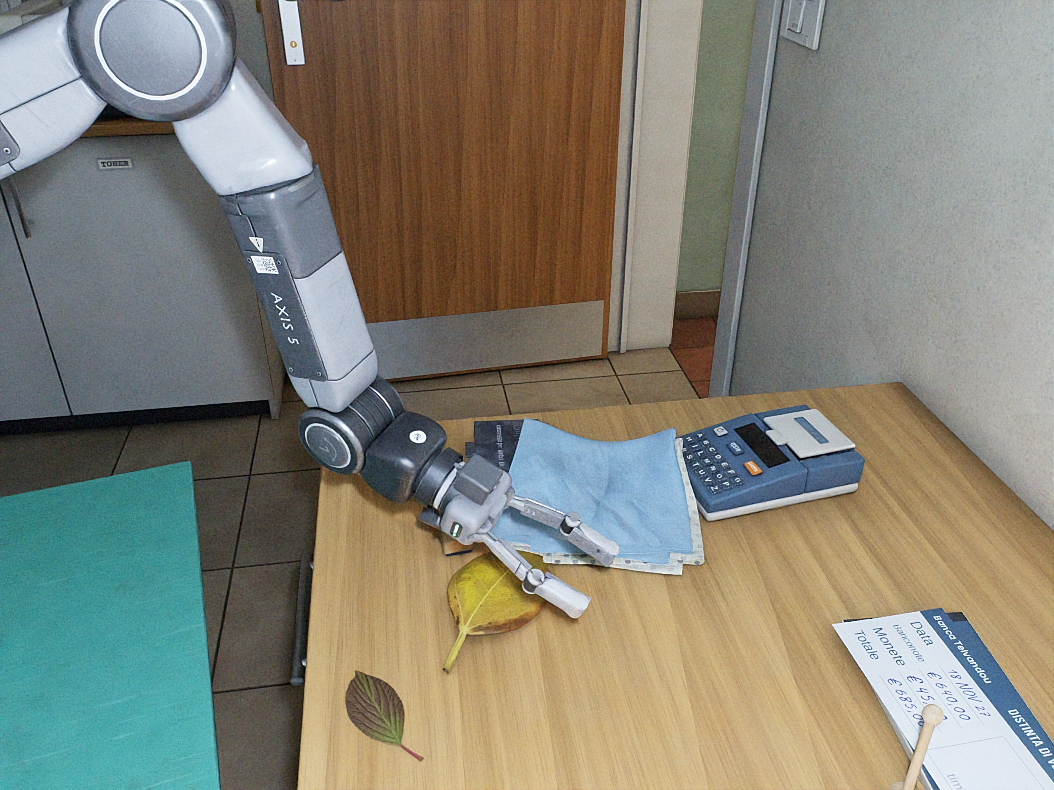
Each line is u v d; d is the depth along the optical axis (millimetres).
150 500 913
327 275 575
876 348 1146
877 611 760
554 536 829
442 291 2425
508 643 728
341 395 607
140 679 715
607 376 2580
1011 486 908
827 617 754
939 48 967
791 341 1396
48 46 461
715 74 2514
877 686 678
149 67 468
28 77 466
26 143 482
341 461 633
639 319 2663
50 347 2159
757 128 1425
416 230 2320
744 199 1501
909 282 1060
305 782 619
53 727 675
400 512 873
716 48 2478
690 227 2744
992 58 885
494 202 2330
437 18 2071
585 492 886
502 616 738
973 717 655
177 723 678
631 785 617
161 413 2348
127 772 642
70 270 2066
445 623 747
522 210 2359
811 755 638
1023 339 873
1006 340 898
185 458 2223
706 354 2692
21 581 811
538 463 900
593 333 2601
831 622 749
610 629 741
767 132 1422
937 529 852
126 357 2198
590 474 912
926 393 1044
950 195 969
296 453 2242
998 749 631
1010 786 606
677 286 2843
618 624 746
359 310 608
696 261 2808
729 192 2705
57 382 2203
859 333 1186
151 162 1972
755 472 866
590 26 2159
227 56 479
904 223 1060
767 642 729
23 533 868
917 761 561
